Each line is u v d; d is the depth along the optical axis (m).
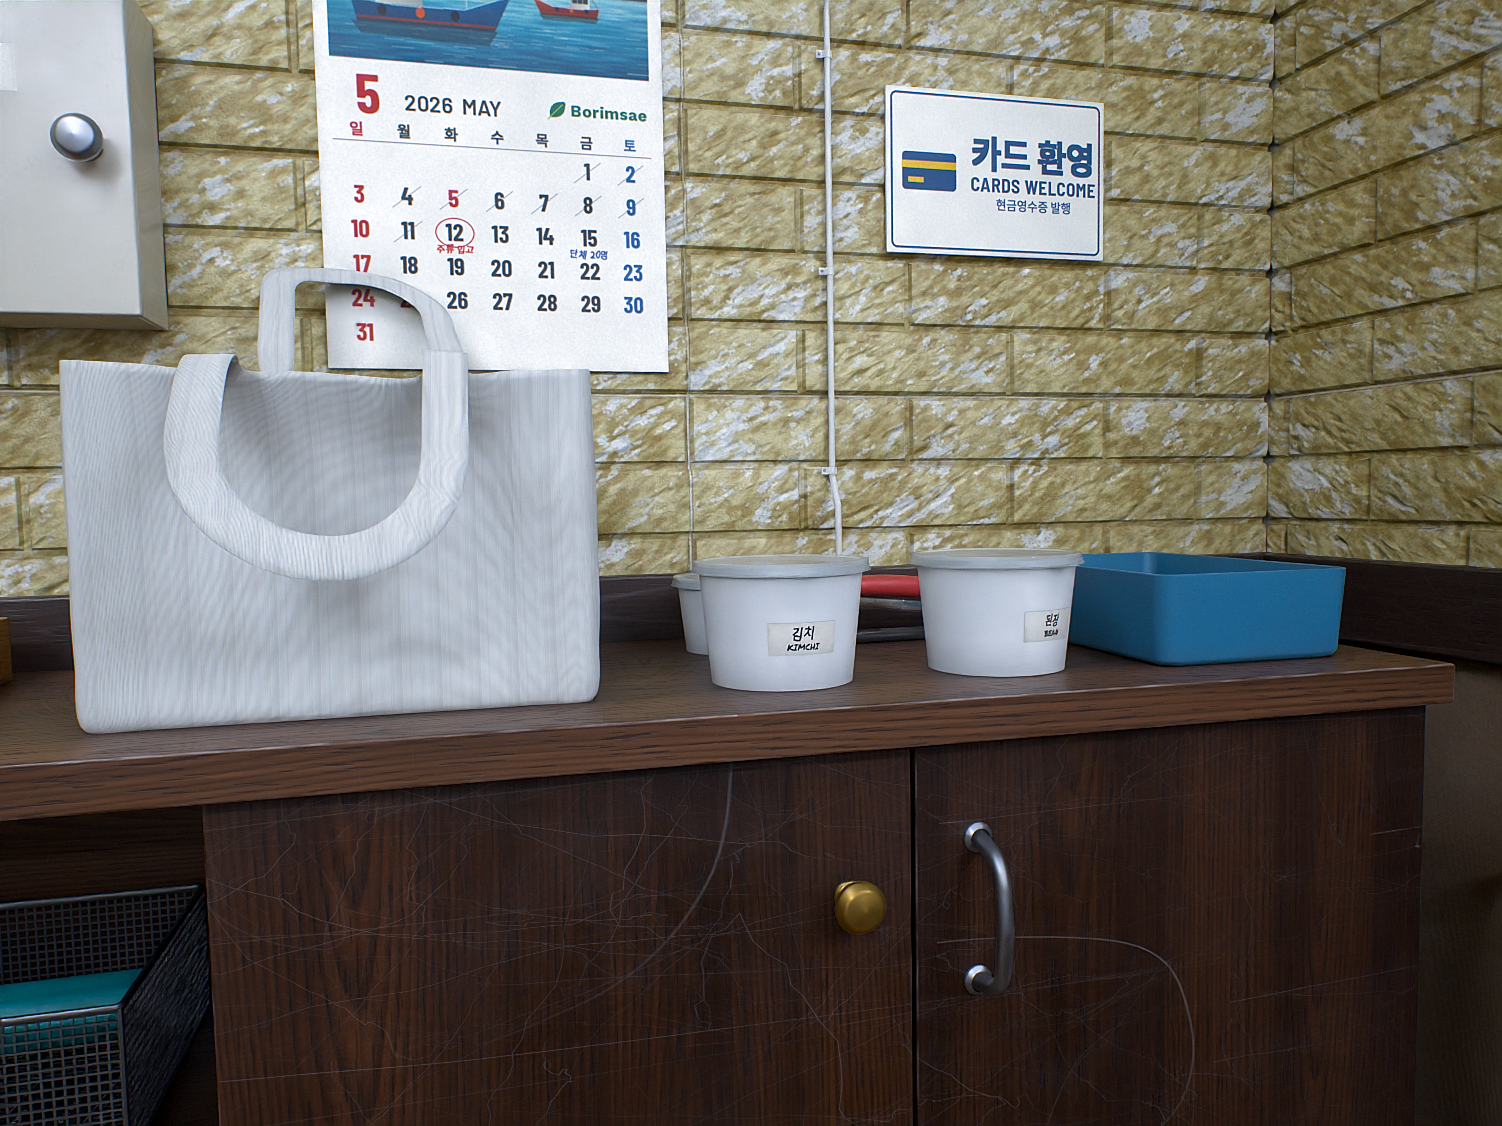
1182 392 1.183
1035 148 1.112
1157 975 0.789
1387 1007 0.845
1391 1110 0.853
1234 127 1.176
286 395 0.655
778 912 0.711
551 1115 0.681
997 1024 0.758
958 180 1.093
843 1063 0.730
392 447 0.684
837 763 0.715
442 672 0.696
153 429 0.645
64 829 0.896
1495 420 0.944
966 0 1.089
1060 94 1.122
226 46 0.923
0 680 0.823
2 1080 0.768
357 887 0.643
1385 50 1.041
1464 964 0.992
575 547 0.710
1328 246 1.118
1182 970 0.795
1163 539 1.186
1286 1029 0.822
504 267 0.987
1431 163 0.997
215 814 0.620
